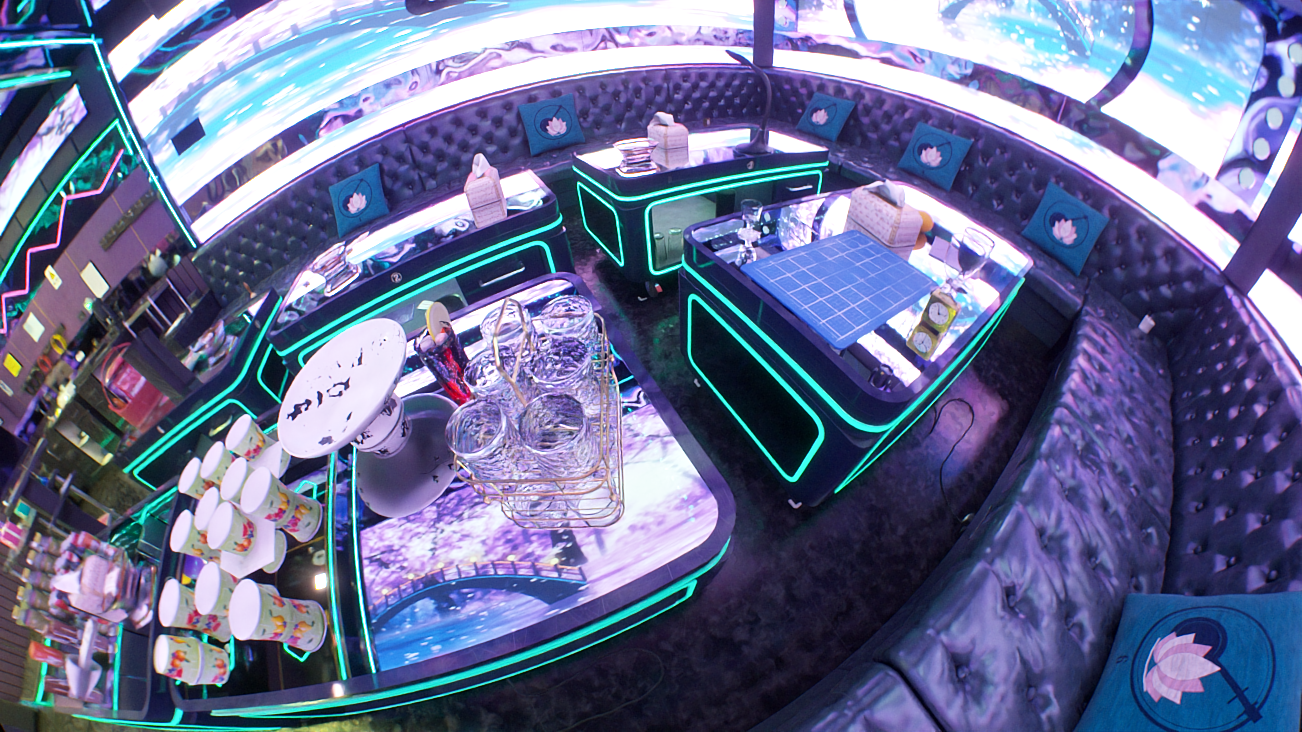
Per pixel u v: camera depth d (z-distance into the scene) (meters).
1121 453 0.456
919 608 0.464
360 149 1.710
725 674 0.677
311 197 1.672
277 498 0.380
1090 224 0.918
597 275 1.833
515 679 0.674
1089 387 0.623
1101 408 0.563
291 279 1.530
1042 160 1.093
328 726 0.455
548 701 0.638
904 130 1.867
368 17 1.188
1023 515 0.460
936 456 1.005
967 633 0.353
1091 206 0.920
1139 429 0.474
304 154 1.541
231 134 1.067
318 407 0.469
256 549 0.344
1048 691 0.219
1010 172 1.324
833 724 0.320
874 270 0.738
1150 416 0.485
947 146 1.557
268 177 1.448
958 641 0.352
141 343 0.458
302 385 0.471
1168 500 0.304
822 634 0.711
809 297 0.676
